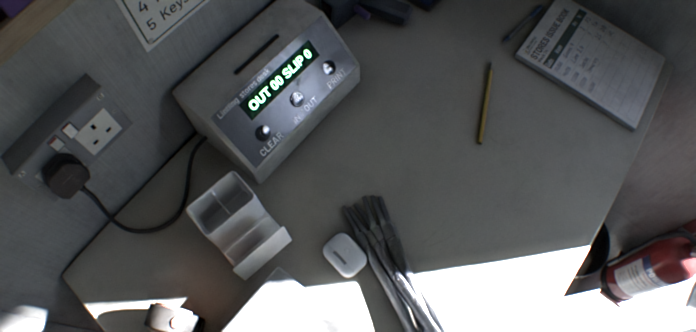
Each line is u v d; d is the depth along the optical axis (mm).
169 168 695
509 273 603
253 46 634
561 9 797
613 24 821
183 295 607
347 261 599
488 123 707
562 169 667
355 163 685
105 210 574
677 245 997
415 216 645
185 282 615
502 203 648
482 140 690
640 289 1152
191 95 602
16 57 394
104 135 515
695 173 923
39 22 184
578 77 727
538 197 649
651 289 1118
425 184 666
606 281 1302
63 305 684
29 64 412
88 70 484
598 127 696
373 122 715
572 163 670
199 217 628
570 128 697
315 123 703
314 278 612
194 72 619
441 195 657
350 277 611
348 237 616
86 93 469
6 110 416
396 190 664
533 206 643
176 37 572
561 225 628
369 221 634
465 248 621
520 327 570
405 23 789
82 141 490
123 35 497
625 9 775
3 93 402
